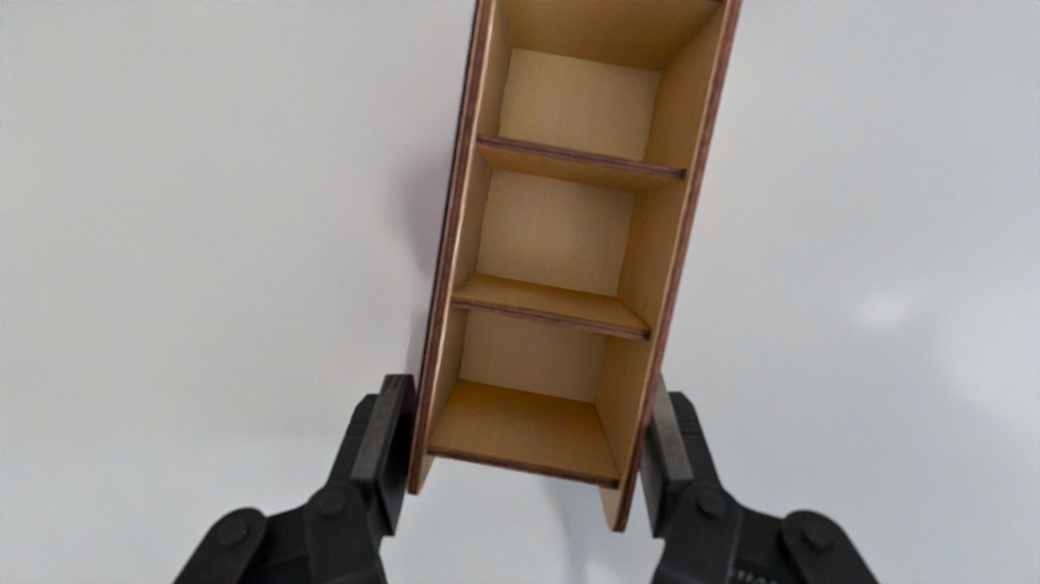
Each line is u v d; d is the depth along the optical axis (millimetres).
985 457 197
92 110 192
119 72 190
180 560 216
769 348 195
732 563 98
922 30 178
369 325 200
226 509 212
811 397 197
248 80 189
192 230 197
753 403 198
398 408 136
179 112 191
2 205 199
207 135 192
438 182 191
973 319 191
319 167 192
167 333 203
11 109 193
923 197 185
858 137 183
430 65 186
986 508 200
